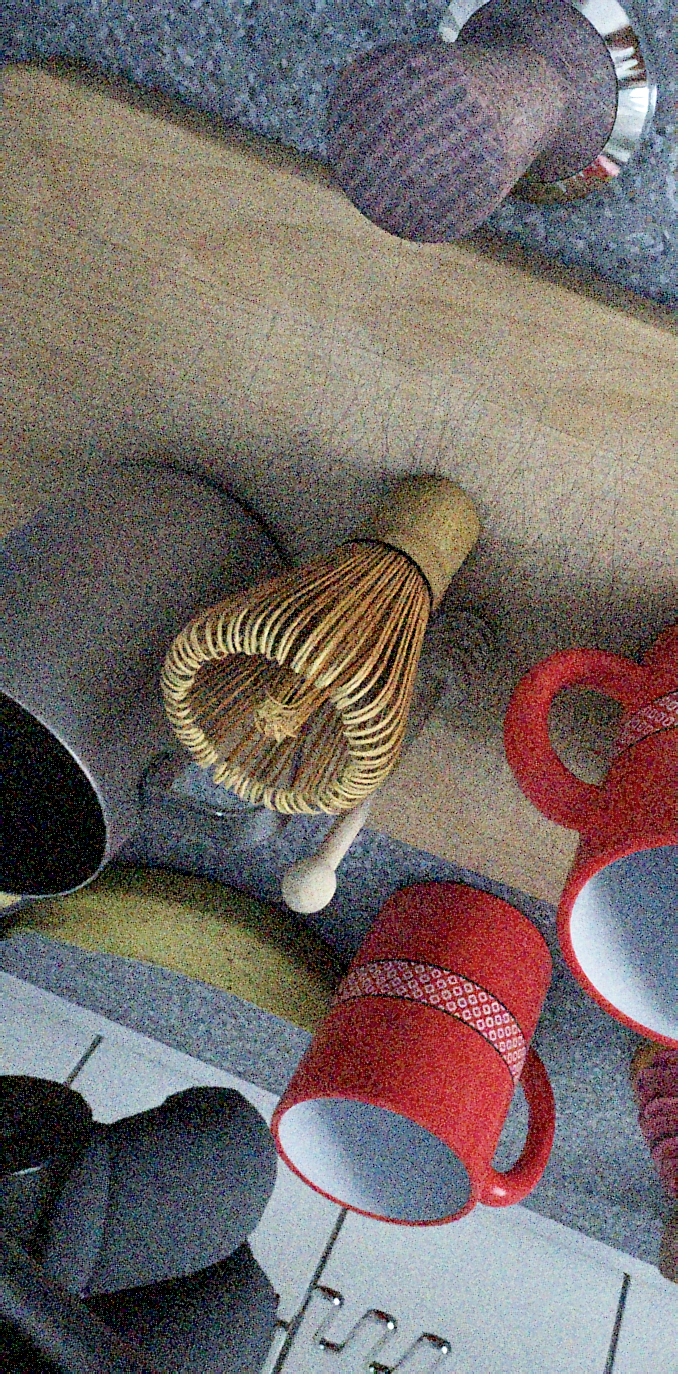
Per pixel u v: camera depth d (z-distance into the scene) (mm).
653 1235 542
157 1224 70
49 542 283
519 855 387
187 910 442
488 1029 392
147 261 296
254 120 293
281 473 323
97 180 287
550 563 320
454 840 390
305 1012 451
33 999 539
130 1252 69
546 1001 463
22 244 301
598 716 346
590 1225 550
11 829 299
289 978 448
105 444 331
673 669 293
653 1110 408
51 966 529
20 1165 65
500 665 344
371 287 286
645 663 314
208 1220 71
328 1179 396
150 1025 538
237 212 283
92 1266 68
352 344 296
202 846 457
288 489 325
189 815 269
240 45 283
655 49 263
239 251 289
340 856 259
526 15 248
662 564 312
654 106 268
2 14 292
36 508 350
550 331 282
